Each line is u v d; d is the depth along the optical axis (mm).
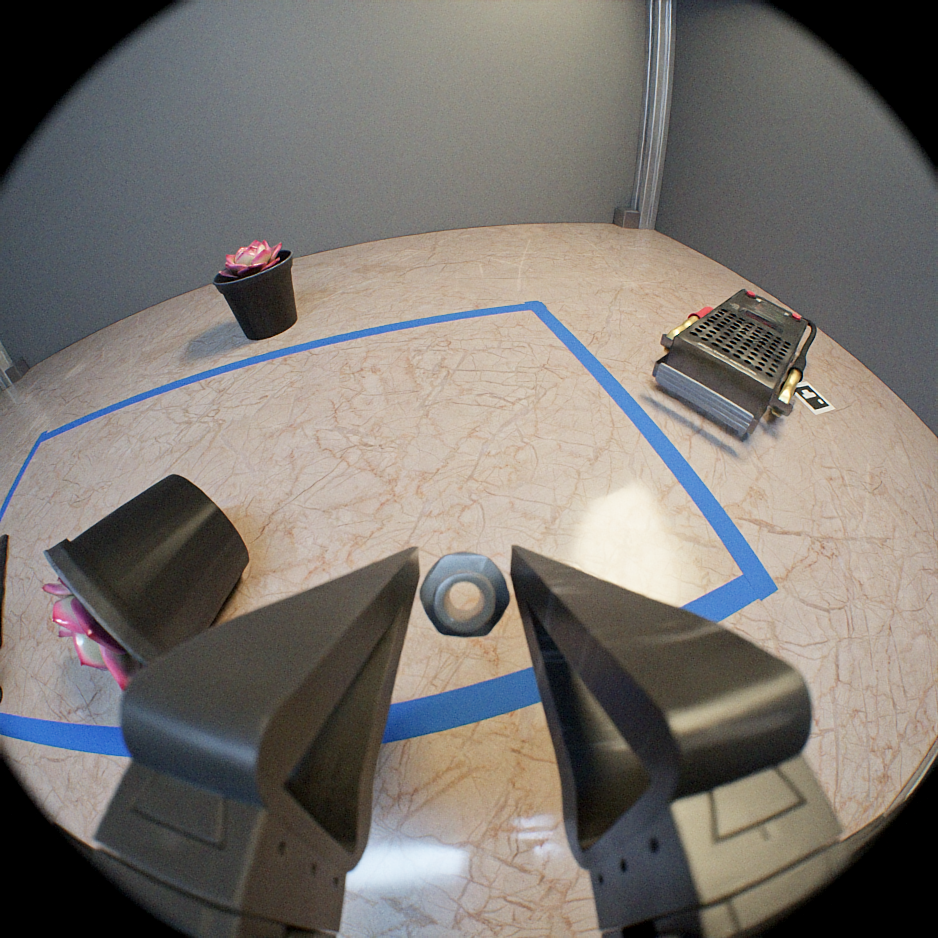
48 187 279
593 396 277
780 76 244
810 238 345
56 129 219
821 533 185
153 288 501
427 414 268
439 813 113
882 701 109
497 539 200
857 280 300
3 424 328
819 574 167
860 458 226
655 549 190
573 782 53
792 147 299
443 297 402
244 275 314
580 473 228
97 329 496
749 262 467
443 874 95
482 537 201
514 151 527
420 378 297
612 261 490
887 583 153
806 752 107
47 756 93
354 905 83
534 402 273
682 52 360
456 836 107
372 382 297
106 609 95
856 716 109
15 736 91
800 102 245
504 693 147
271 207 491
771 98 281
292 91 366
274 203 488
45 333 441
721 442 242
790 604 159
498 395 280
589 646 50
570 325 351
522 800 116
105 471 244
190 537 137
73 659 138
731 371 237
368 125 443
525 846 103
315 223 536
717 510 204
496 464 235
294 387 299
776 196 367
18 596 158
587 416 262
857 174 232
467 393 282
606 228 631
